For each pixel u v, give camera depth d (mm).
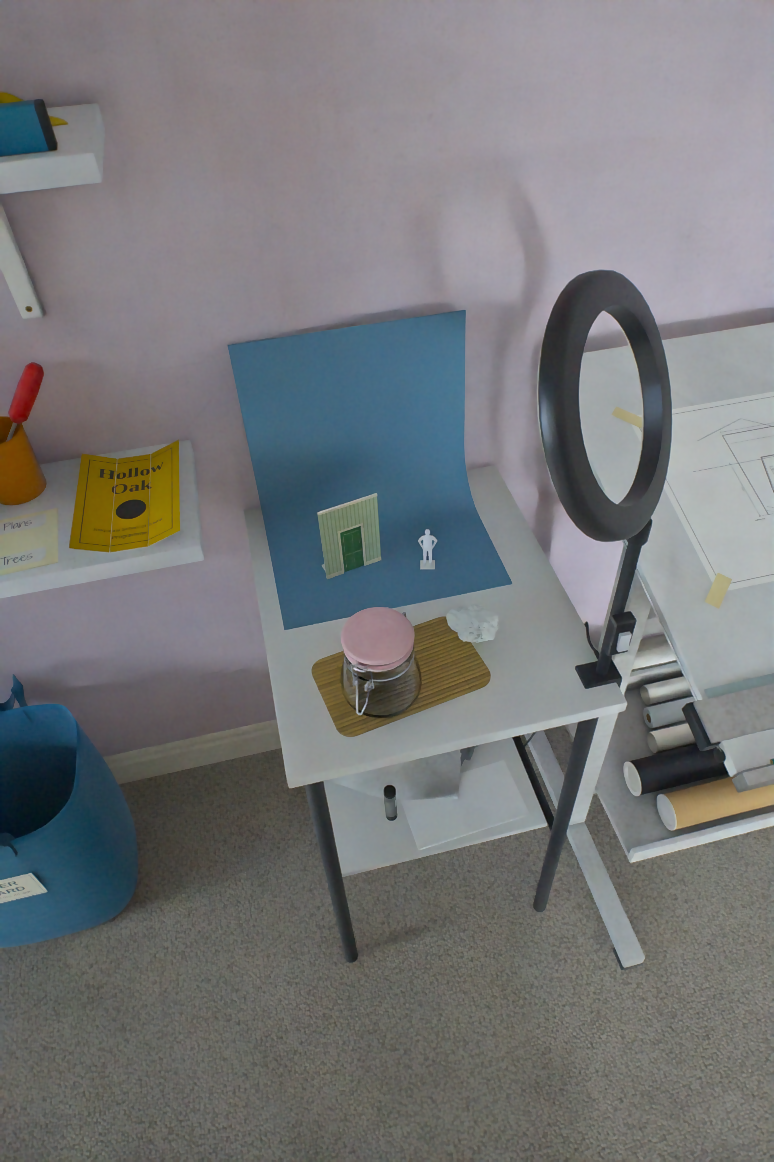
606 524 712
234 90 868
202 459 1200
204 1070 1331
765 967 1414
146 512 1048
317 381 1105
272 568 1165
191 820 1660
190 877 1572
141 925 1508
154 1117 1286
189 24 817
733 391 1128
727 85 992
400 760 940
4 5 772
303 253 1014
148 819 1666
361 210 993
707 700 877
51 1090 1318
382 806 1322
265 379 1085
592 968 1423
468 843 1272
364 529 1109
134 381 1083
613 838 1598
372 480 1228
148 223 944
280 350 1062
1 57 799
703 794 1402
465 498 1248
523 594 1109
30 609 1330
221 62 847
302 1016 1384
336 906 1249
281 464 1180
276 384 1093
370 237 1020
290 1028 1372
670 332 1241
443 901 1519
